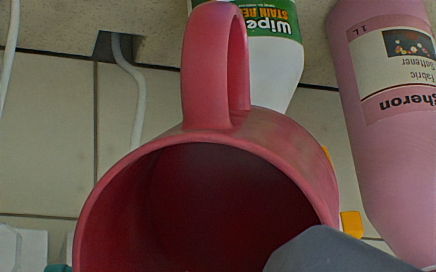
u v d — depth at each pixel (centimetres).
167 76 70.4
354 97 60.1
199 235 33.3
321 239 9.2
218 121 24.5
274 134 26.4
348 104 60.8
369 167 56.8
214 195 33.0
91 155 63.7
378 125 57.3
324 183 26.2
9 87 64.9
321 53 70.9
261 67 55.8
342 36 63.1
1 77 57.8
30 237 54.0
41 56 67.5
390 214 54.9
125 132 65.9
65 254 54.4
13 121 63.2
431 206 53.6
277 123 29.0
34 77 66.1
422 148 55.0
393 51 59.6
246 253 33.1
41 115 64.3
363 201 57.5
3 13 63.3
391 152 55.7
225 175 32.8
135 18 65.0
